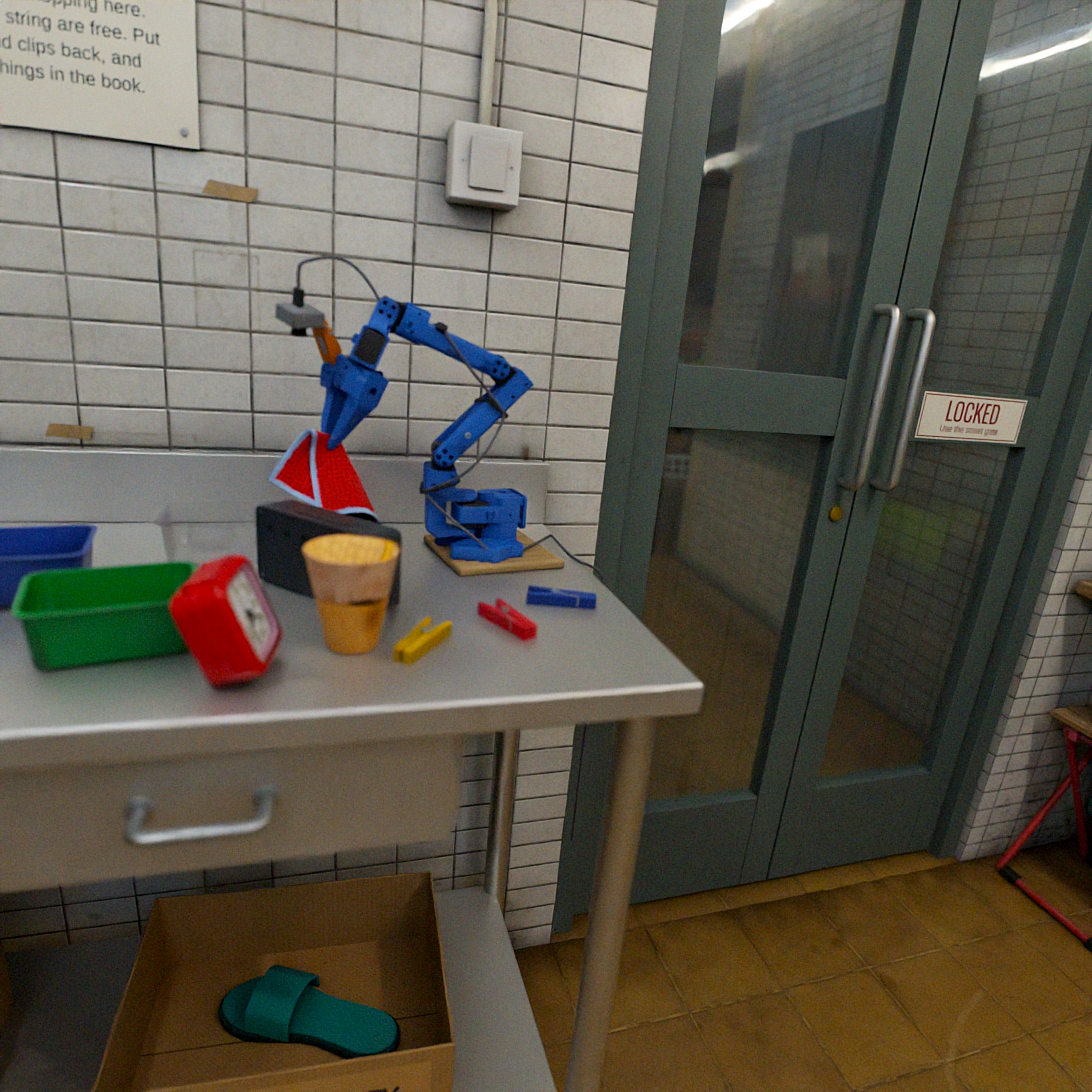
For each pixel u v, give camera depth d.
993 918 1.538
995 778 1.643
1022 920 1.539
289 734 0.513
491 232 0.932
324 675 0.567
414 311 0.752
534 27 0.870
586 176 0.946
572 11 0.876
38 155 0.762
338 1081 0.777
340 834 0.583
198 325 0.864
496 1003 1.000
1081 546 1.478
